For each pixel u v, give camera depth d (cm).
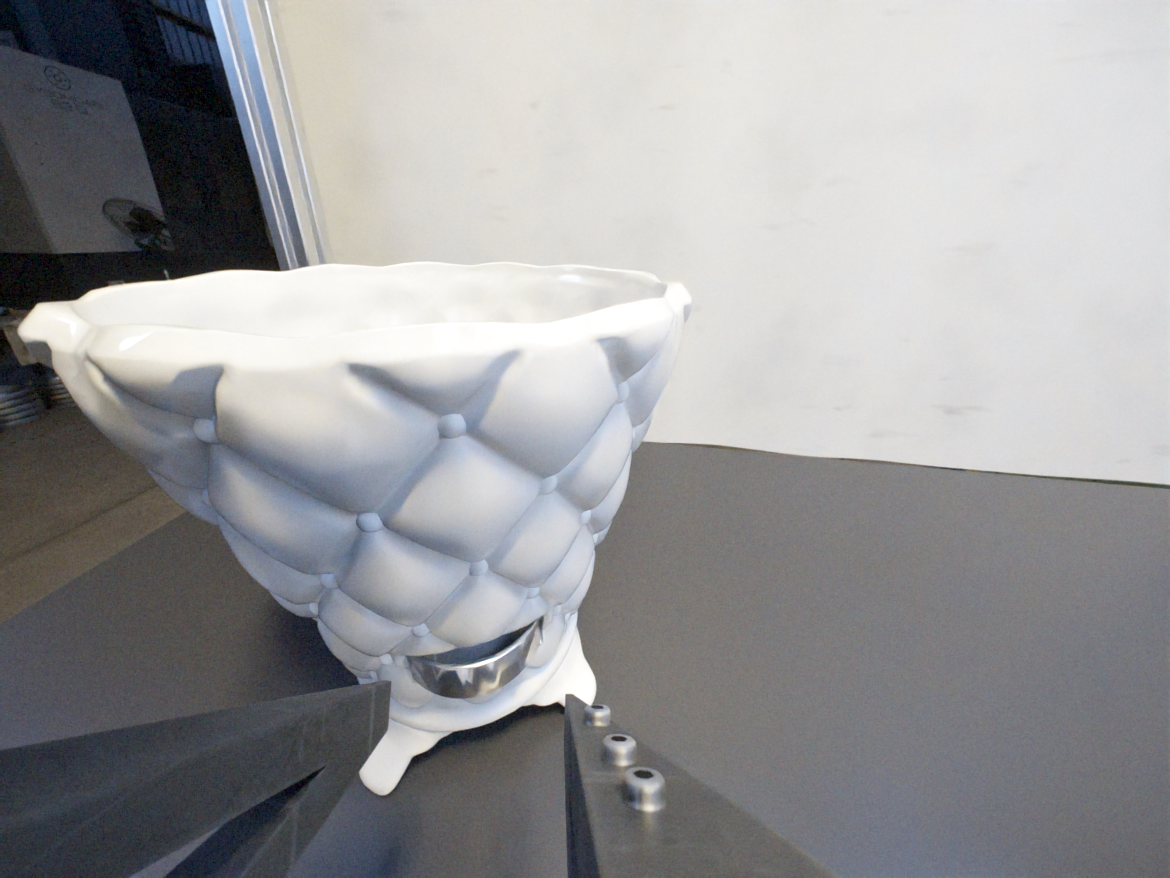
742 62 32.7
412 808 17.1
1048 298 35.4
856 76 31.7
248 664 22.8
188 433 7.7
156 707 20.7
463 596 11.8
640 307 9.3
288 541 9.0
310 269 19.7
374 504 8.7
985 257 35.1
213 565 29.6
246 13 33.6
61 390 254.9
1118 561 30.6
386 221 42.9
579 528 12.9
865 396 41.6
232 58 35.2
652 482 40.0
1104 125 30.3
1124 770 18.5
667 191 37.1
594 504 12.4
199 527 33.4
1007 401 39.4
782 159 35.0
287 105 38.2
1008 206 33.4
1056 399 38.6
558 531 11.6
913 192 33.9
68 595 27.1
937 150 32.6
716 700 21.2
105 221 363.0
